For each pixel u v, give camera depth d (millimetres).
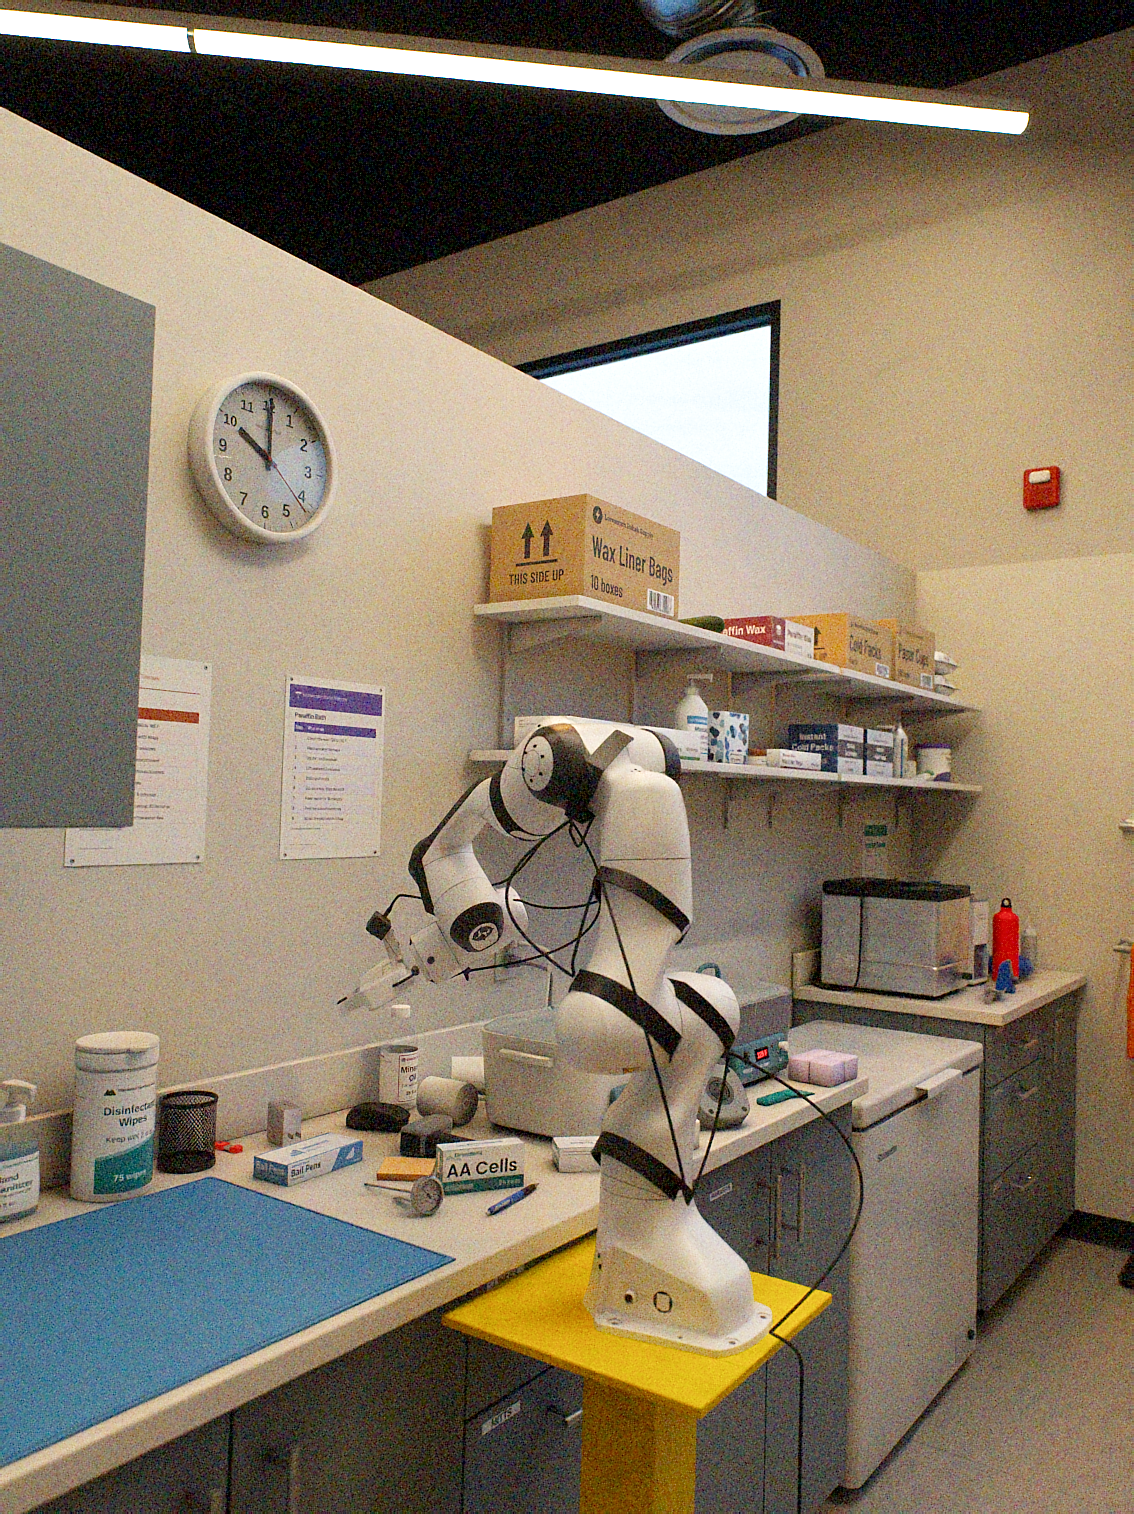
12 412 1231
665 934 1353
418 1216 1511
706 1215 1886
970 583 4300
